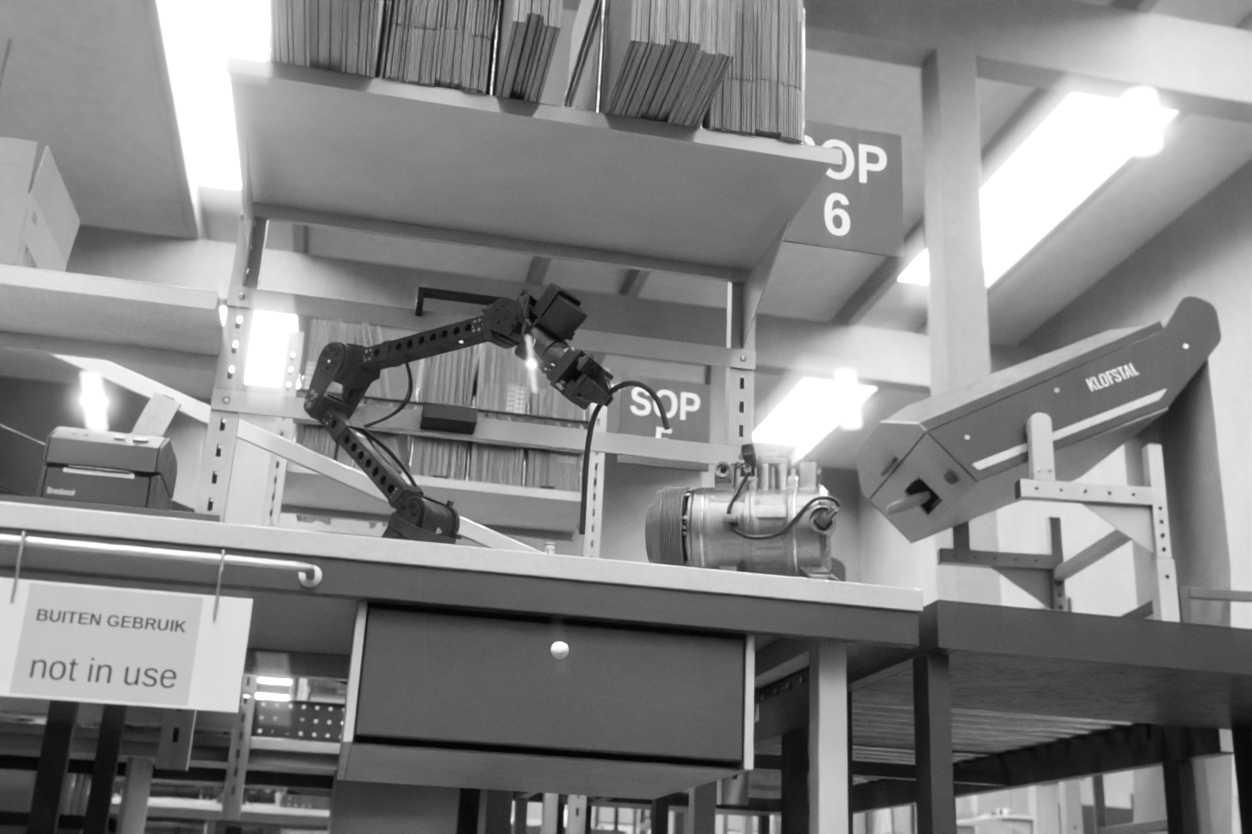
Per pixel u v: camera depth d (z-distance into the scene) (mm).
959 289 14195
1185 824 2442
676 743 1722
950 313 14079
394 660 1683
